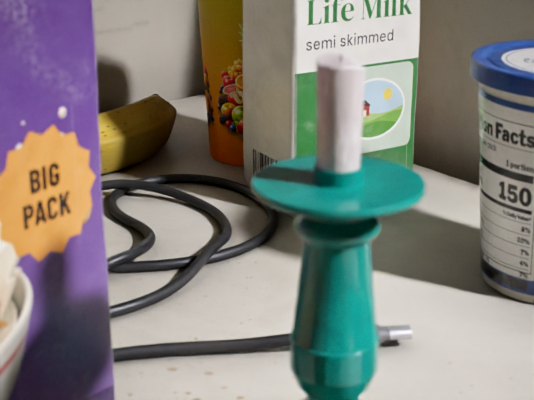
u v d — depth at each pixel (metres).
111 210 0.614
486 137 0.498
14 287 0.334
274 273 0.539
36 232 0.336
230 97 0.687
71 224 0.348
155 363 0.450
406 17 0.612
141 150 0.699
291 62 0.583
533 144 0.473
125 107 0.699
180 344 0.454
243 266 0.548
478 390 0.428
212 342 0.455
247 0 0.612
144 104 0.714
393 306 0.502
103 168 0.679
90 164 0.349
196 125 0.797
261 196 0.289
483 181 0.510
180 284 0.514
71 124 0.339
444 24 0.698
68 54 0.331
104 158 0.675
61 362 0.357
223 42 0.675
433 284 0.526
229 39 0.672
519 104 0.471
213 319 0.490
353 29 0.594
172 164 0.708
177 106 0.849
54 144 0.335
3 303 0.331
